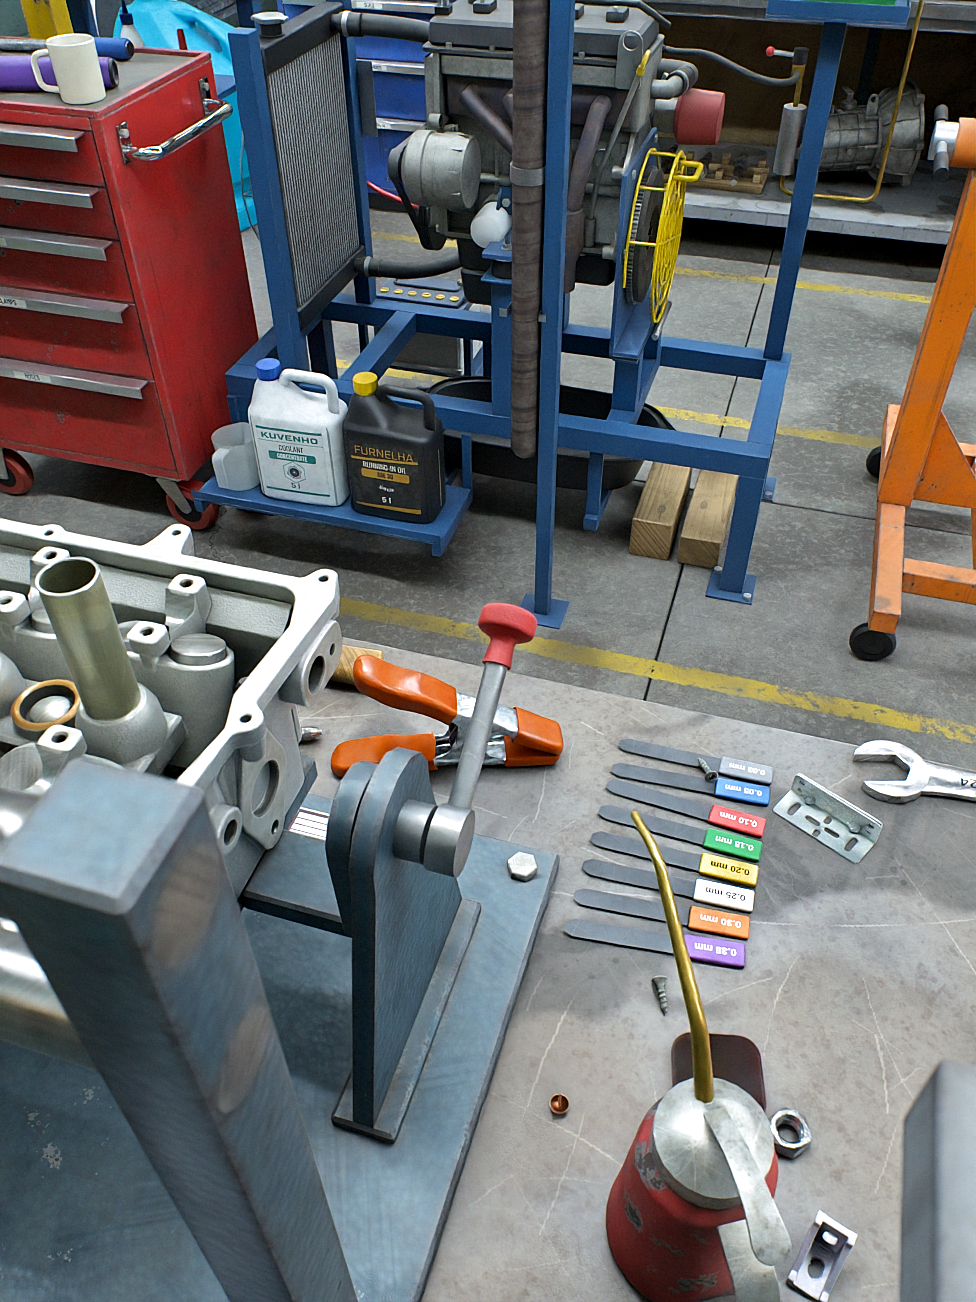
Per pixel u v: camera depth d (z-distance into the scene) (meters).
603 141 1.908
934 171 1.681
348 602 2.277
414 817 0.475
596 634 2.196
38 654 0.532
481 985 0.615
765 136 3.891
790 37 3.661
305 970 0.623
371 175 3.828
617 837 0.704
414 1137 0.552
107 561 0.560
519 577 2.336
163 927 0.199
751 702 2.048
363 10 3.466
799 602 2.266
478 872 0.673
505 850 0.685
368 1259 0.509
